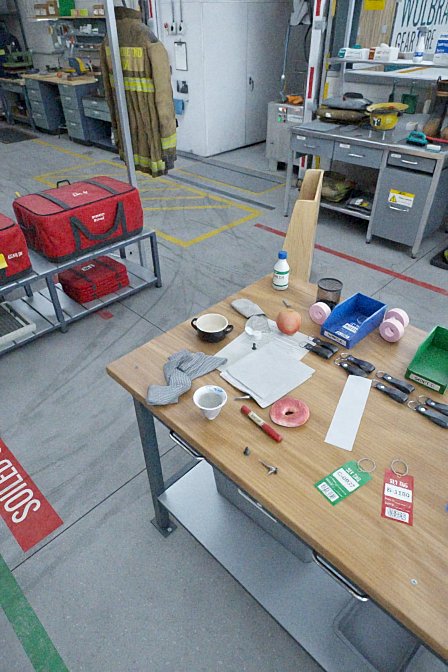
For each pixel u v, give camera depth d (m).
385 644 1.204
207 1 5.061
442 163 3.113
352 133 3.600
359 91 4.053
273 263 3.544
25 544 1.693
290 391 1.147
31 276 2.491
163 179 5.373
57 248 2.547
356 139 3.440
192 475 1.658
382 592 0.748
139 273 3.258
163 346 1.310
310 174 3.009
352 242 3.839
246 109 6.217
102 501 1.842
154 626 1.460
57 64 7.445
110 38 2.470
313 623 1.251
